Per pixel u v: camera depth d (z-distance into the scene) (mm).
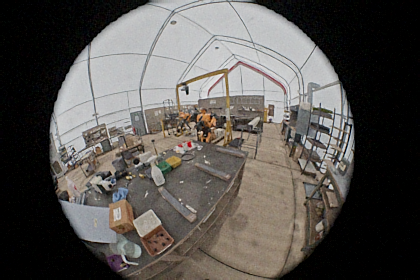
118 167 1998
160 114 7279
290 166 1842
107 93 3521
